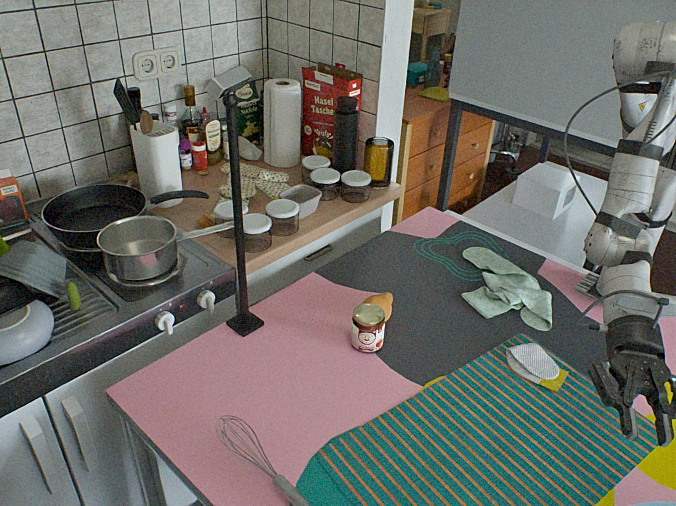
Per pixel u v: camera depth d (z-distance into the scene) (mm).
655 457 1011
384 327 1272
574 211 3051
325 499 913
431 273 1457
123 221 1309
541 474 969
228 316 1382
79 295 1222
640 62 872
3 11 1303
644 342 776
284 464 964
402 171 2619
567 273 1487
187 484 949
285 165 1785
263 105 1851
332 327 1264
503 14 2180
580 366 1198
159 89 1683
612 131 2074
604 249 913
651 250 894
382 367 1168
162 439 993
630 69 888
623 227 905
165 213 1524
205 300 1270
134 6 1526
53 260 1166
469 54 2341
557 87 2149
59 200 1425
